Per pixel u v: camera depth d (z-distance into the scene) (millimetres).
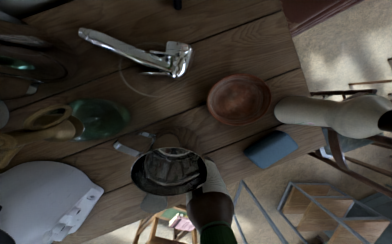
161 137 179
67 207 202
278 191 1390
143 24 196
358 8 969
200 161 204
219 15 205
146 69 213
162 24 199
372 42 1058
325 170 1393
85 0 180
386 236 1188
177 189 169
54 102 210
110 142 240
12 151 106
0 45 114
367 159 1428
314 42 998
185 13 199
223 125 259
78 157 240
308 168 1353
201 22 205
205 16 203
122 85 215
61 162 238
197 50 215
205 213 144
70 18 183
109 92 216
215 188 172
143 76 216
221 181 197
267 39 224
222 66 227
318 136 297
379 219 991
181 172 208
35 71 152
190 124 250
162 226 1319
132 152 149
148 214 297
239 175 299
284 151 255
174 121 244
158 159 233
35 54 140
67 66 179
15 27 125
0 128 202
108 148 242
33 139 107
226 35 214
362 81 1147
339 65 1077
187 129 233
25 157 228
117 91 217
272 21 217
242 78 228
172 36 205
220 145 271
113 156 248
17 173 201
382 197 1462
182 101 235
